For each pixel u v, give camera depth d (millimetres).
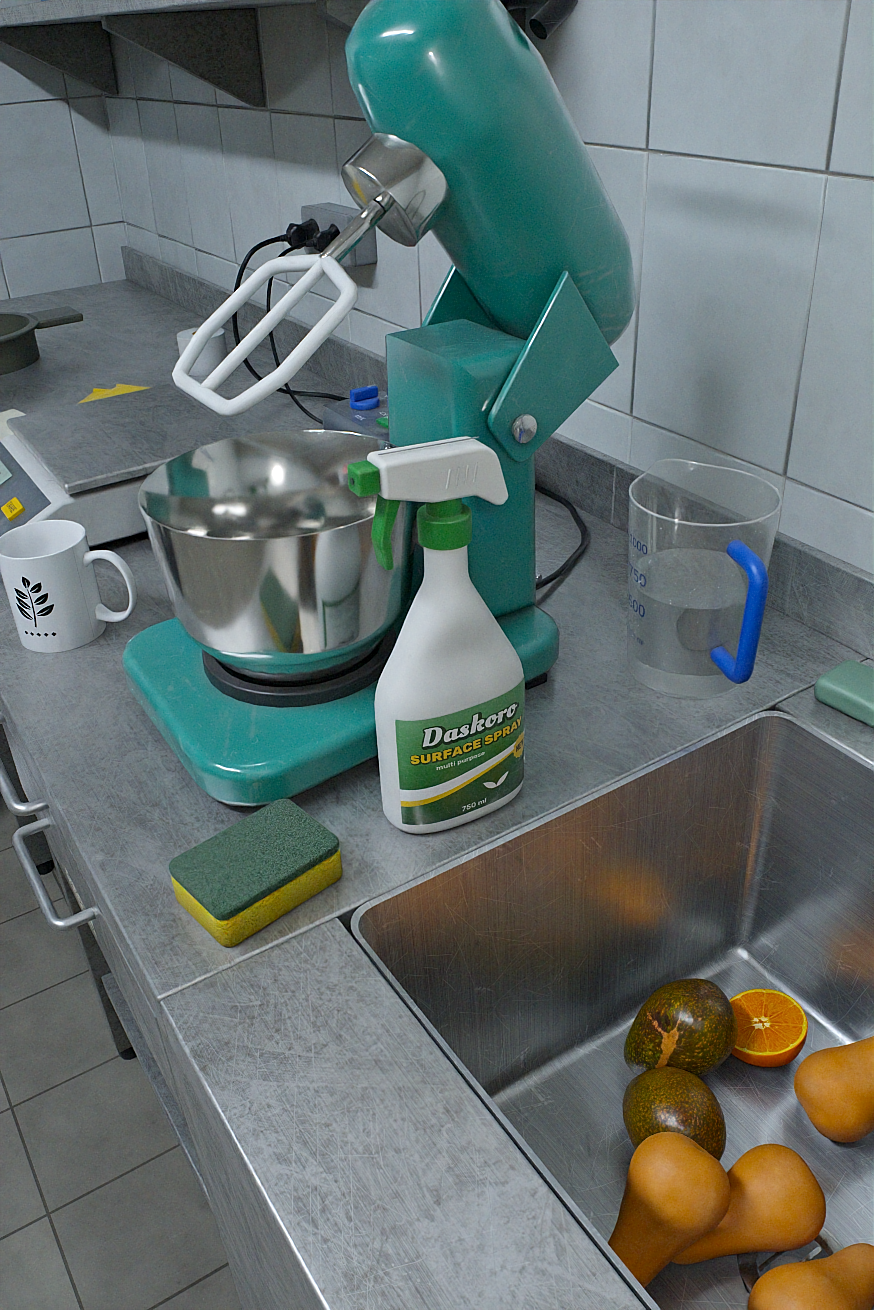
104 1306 1294
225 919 622
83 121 2118
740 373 926
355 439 836
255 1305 923
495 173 685
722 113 849
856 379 825
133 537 1143
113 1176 1447
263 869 648
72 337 1886
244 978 615
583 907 793
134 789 770
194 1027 586
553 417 788
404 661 655
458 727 674
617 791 758
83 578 928
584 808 744
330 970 619
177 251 2022
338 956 628
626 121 941
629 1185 684
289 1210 493
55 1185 1436
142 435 1164
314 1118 535
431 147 672
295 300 701
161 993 607
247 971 620
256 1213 686
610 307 786
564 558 1063
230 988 609
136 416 1221
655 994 826
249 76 1487
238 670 776
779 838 865
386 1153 517
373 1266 469
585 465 1130
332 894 672
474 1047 789
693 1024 787
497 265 744
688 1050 787
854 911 815
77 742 822
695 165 892
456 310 852
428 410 789
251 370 1492
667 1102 735
